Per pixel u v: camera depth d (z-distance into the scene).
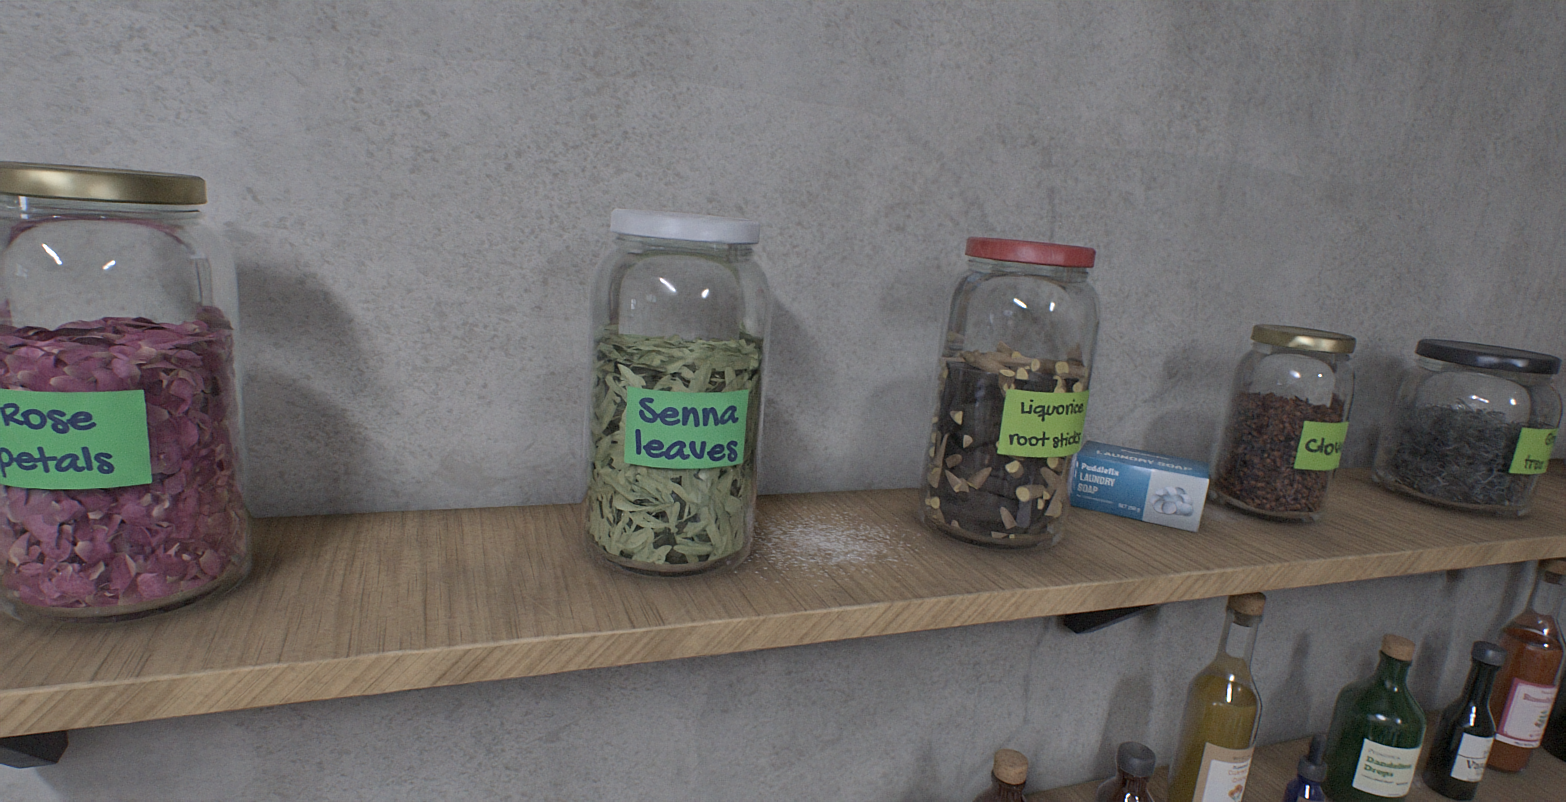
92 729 0.570
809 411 0.702
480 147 0.566
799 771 0.791
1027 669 0.862
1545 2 0.890
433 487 0.610
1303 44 0.790
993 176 0.709
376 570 0.509
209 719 0.595
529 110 0.571
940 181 0.693
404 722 0.645
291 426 0.568
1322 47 0.799
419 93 0.546
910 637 0.799
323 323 0.559
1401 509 0.813
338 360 0.568
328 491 0.586
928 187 0.690
